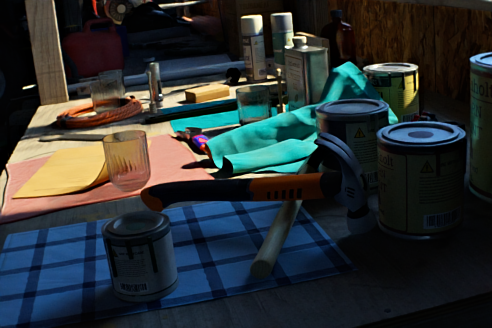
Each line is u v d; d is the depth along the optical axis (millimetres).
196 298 649
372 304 605
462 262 666
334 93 1159
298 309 612
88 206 956
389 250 715
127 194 986
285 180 766
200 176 1040
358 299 618
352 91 1168
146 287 643
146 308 637
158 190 864
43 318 631
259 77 1839
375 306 601
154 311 633
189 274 704
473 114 821
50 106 1825
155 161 1153
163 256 647
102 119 1495
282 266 702
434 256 688
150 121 1452
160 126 1426
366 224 738
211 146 1082
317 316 595
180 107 1601
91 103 1669
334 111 901
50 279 719
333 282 657
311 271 684
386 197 743
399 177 716
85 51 2275
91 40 2276
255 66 1828
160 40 3440
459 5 1321
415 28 1576
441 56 1468
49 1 1764
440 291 613
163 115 1481
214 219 856
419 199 711
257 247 757
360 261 697
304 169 858
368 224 739
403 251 709
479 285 613
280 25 1796
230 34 2533
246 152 1069
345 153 710
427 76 1558
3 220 921
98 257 768
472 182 850
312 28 2230
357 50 1999
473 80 807
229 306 630
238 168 1022
